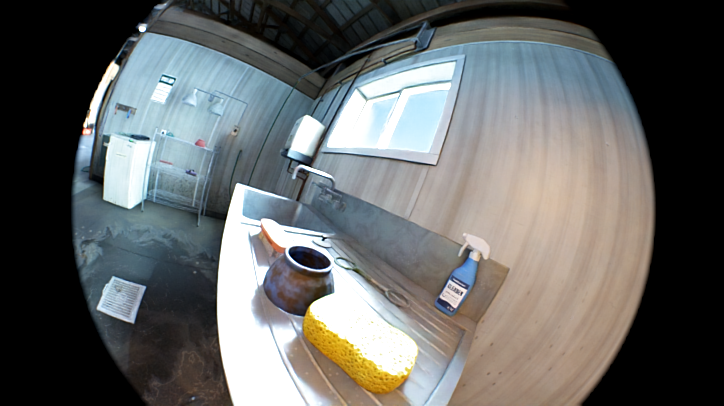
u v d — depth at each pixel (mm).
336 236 728
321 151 1355
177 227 1082
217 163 1616
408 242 597
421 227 574
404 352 155
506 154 407
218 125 1444
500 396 174
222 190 1775
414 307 385
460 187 518
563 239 234
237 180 1889
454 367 176
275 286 224
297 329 192
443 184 568
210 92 1080
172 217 1133
